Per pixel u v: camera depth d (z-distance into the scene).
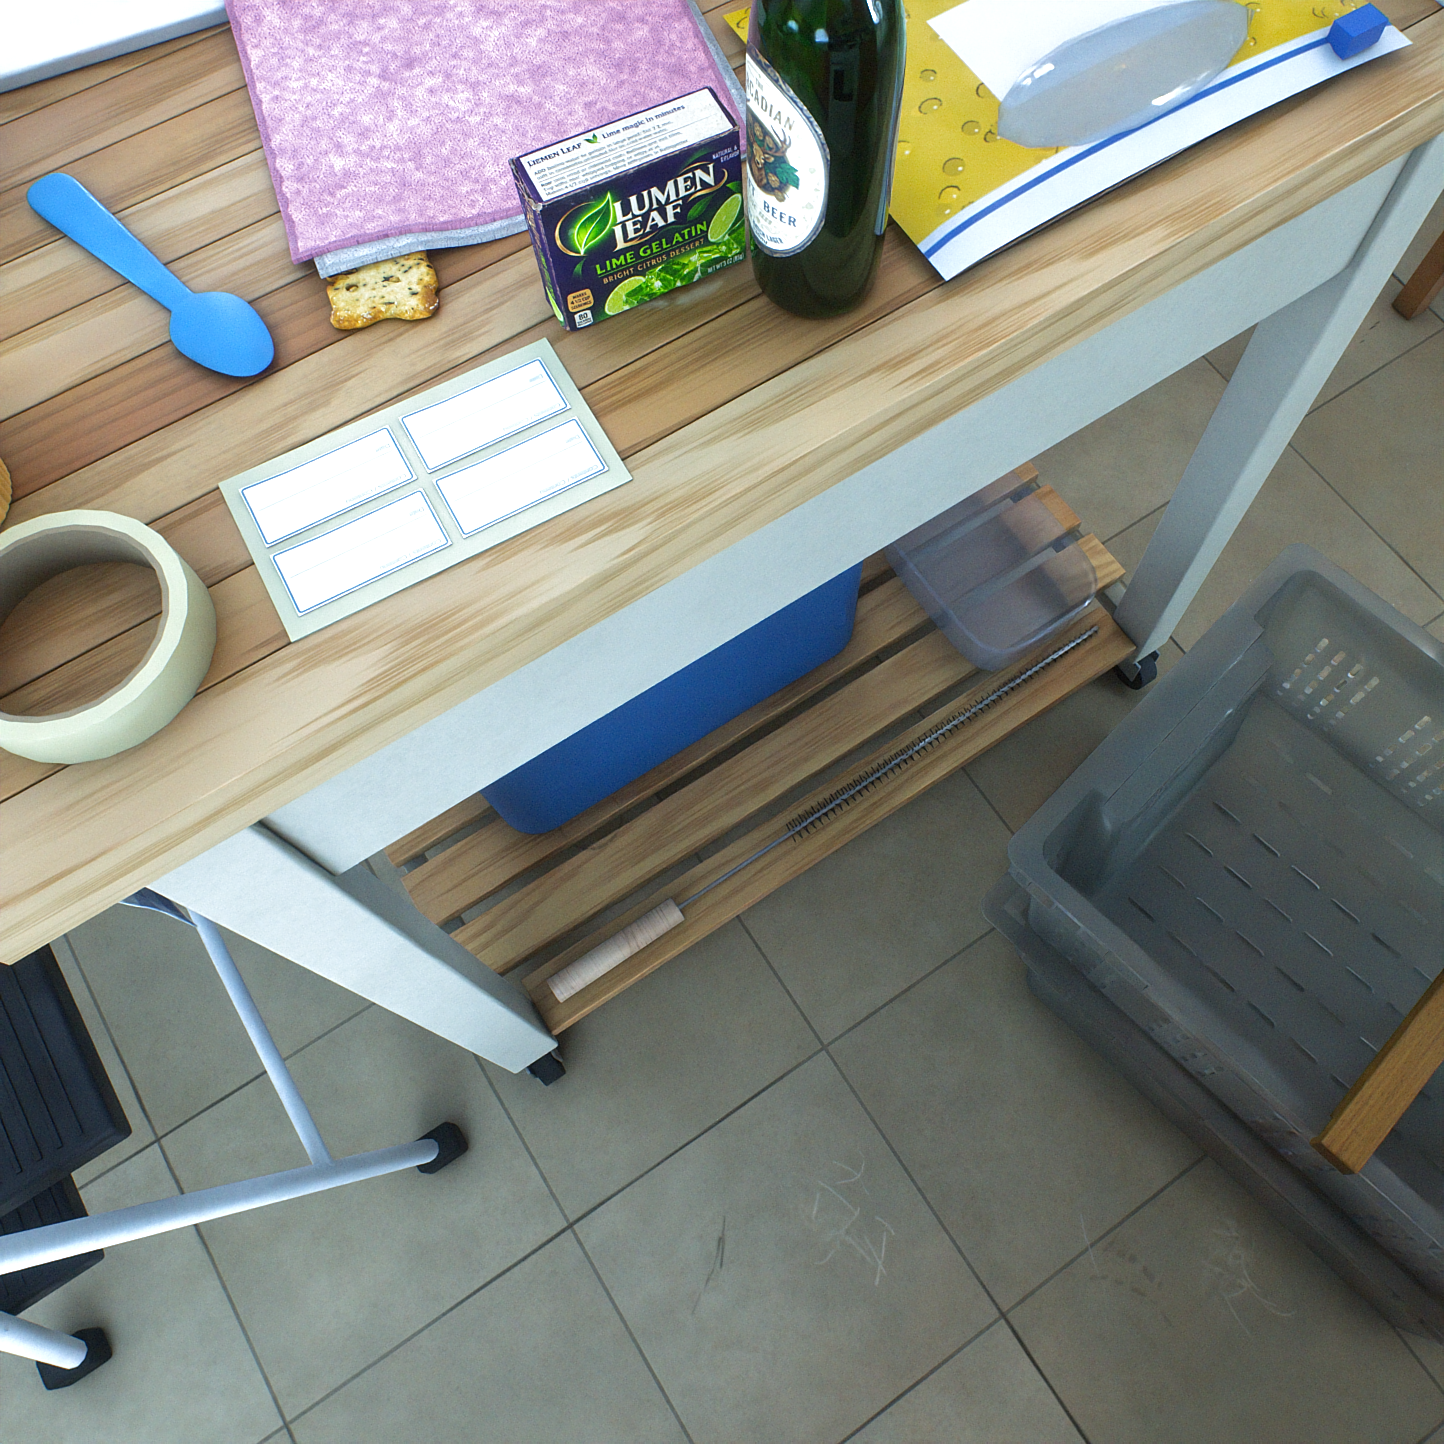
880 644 1.339
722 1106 1.269
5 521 0.494
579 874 1.239
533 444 0.507
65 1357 1.096
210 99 0.583
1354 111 0.583
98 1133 0.821
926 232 0.541
